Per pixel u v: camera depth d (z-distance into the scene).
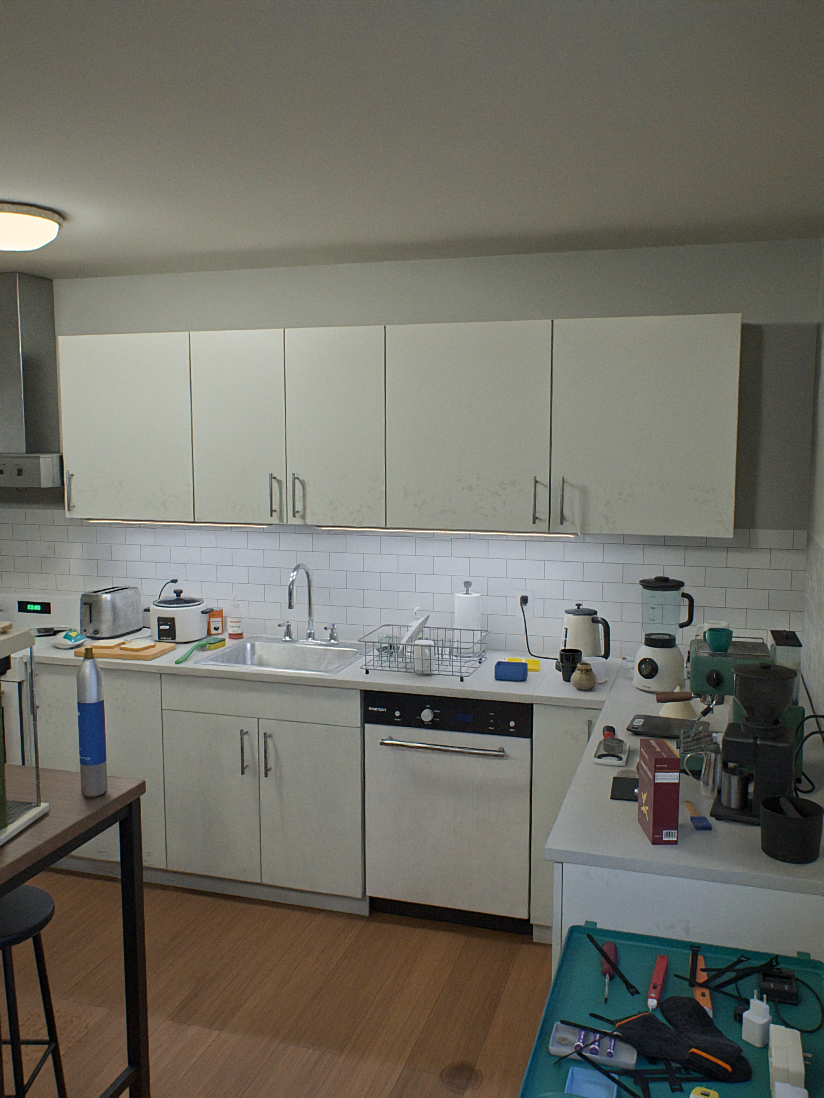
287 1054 2.829
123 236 3.383
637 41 1.687
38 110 2.049
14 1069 2.274
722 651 2.473
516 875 3.379
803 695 3.248
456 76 1.854
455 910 3.561
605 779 2.469
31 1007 3.060
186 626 4.015
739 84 1.898
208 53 1.740
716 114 2.078
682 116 2.091
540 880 3.345
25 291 4.172
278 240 3.456
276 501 3.785
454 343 3.509
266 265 3.981
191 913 3.654
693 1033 1.661
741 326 3.527
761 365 3.522
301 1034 2.922
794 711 2.396
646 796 2.124
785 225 3.209
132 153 2.368
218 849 3.711
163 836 3.778
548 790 3.301
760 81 1.882
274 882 3.655
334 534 4.085
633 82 1.886
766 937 1.954
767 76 1.855
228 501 3.846
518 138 2.248
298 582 4.159
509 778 3.348
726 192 2.762
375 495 3.663
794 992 1.753
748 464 3.572
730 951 1.912
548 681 3.431
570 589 3.817
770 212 3.016
